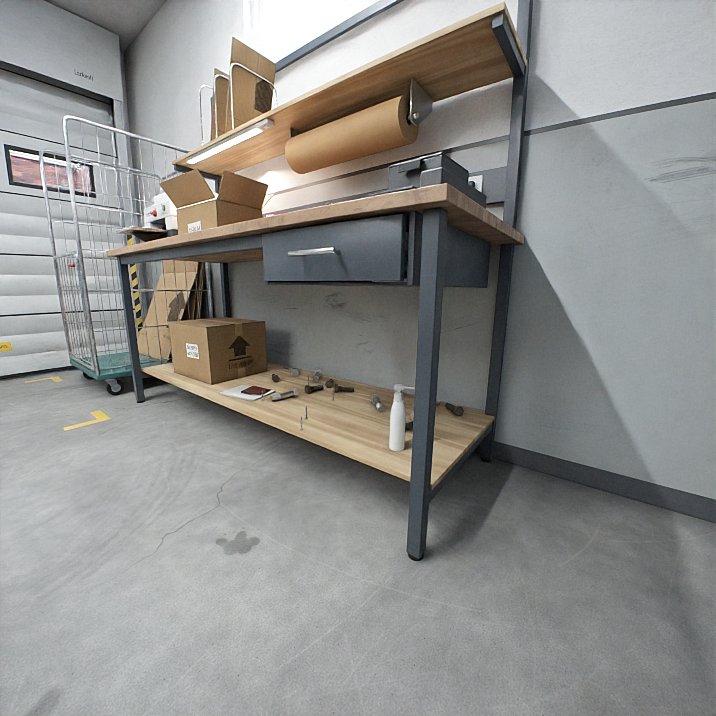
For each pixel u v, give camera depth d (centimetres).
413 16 126.3
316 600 73.1
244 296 225.4
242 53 153.8
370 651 62.3
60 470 121.6
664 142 90.0
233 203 143.4
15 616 65.5
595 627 66.3
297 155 142.9
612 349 106.3
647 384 102.1
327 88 118.2
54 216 254.3
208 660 59.8
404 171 90.4
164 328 245.8
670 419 99.8
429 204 63.8
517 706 53.1
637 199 96.1
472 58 100.4
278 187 188.3
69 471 121.2
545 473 125.4
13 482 112.7
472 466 130.8
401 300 151.7
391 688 56.1
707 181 86.1
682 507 100.9
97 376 194.5
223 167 199.5
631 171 95.8
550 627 66.7
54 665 57.0
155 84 255.5
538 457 126.0
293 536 92.5
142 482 116.1
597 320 107.6
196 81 220.9
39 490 108.9
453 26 88.8
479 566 82.7
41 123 244.7
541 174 110.2
